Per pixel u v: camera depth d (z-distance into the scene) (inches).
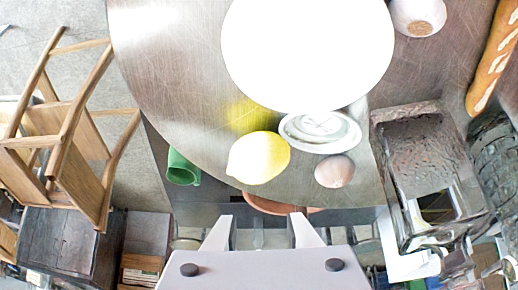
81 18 45.45
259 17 8.11
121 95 61.72
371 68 9.60
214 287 3.10
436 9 8.00
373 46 8.91
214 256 3.78
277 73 9.79
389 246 77.08
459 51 11.16
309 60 9.41
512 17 8.33
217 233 6.12
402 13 8.56
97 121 67.31
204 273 3.38
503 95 13.13
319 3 7.82
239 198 64.91
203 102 13.37
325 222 73.81
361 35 8.65
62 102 34.87
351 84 10.16
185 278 3.25
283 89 10.33
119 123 68.46
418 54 11.48
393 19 9.09
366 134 15.49
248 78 9.85
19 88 55.41
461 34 10.43
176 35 10.60
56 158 27.68
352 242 80.12
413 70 12.17
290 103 10.79
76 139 40.34
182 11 9.83
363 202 21.35
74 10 43.73
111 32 10.09
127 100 63.02
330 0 7.72
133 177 86.57
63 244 70.37
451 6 9.44
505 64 10.35
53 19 43.99
